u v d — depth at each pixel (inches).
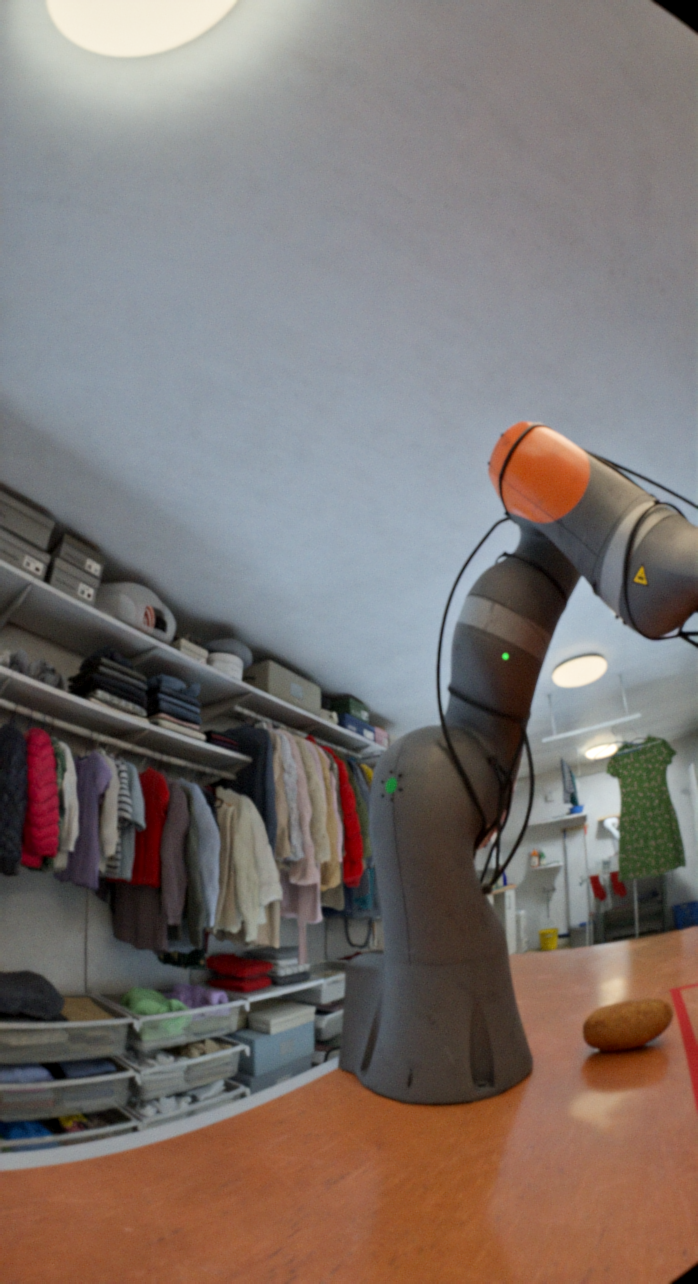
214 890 66.38
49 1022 47.53
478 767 22.76
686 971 24.01
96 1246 5.66
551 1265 4.66
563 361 43.69
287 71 21.10
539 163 25.71
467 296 38.81
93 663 70.93
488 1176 9.57
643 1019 15.72
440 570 80.84
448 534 72.27
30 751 53.53
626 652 109.68
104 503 64.94
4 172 23.83
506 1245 6.01
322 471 61.33
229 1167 11.07
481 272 36.31
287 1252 6.83
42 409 48.87
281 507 67.49
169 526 70.41
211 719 107.28
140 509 66.67
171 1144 12.07
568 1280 3.88
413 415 52.79
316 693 116.70
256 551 76.54
